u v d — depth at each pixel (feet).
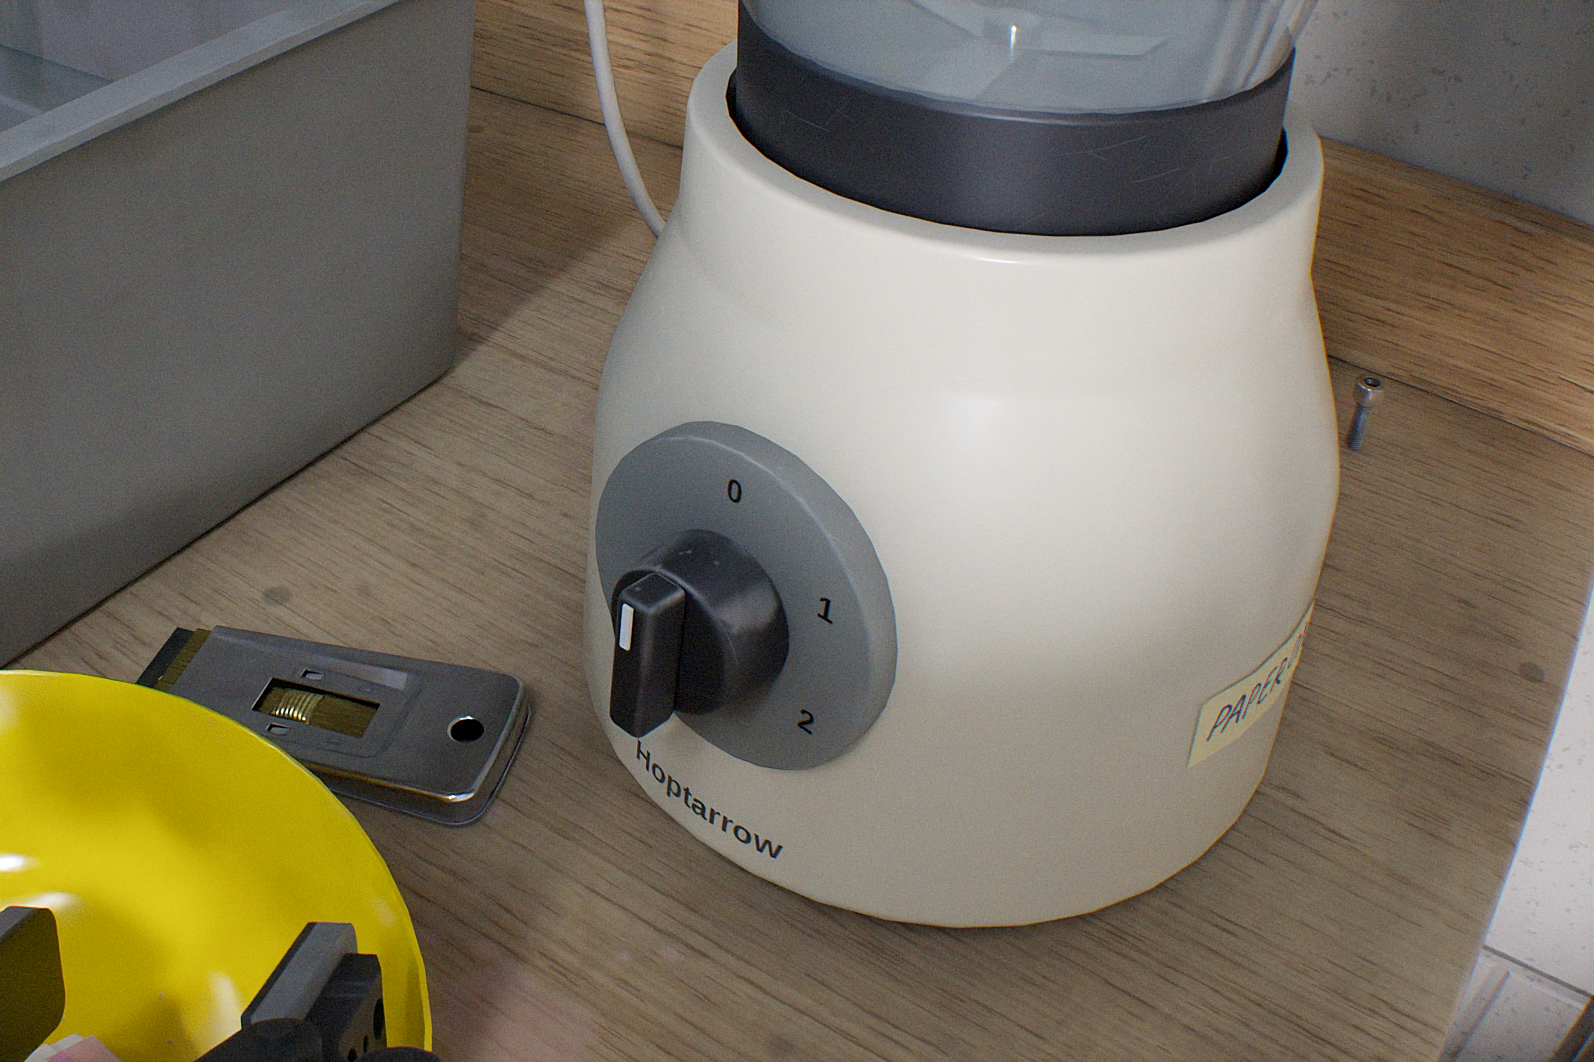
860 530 0.903
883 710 0.935
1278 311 0.860
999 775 0.930
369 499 1.549
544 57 2.243
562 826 1.181
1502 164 1.400
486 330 1.792
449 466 1.582
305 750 1.240
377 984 0.755
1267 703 0.969
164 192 1.291
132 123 1.234
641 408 1.048
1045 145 0.806
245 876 1.012
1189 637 0.881
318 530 1.516
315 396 1.555
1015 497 0.863
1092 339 0.827
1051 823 0.947
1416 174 1.445
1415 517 1.349
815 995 1.028
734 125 0.977
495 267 1.911
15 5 2.087
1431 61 1.416
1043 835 0.953
